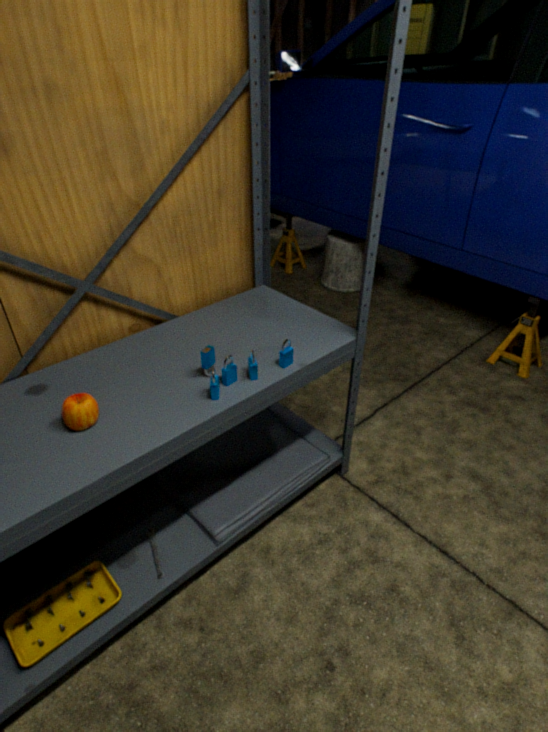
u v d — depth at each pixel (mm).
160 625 1310
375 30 6162
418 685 1199
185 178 1347
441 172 2137
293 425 1809
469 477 1742
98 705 1163
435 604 1361
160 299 1464
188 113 1274
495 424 1975
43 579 1308
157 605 1354
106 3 1050
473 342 2489
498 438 1908
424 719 1143
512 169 1925
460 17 5484
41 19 987
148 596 1268
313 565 1454
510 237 2038
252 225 1586
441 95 2054
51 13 994
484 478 1739
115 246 1260
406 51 5964
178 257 1443
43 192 1119
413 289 2992
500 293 2839
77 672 1220
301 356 1319
